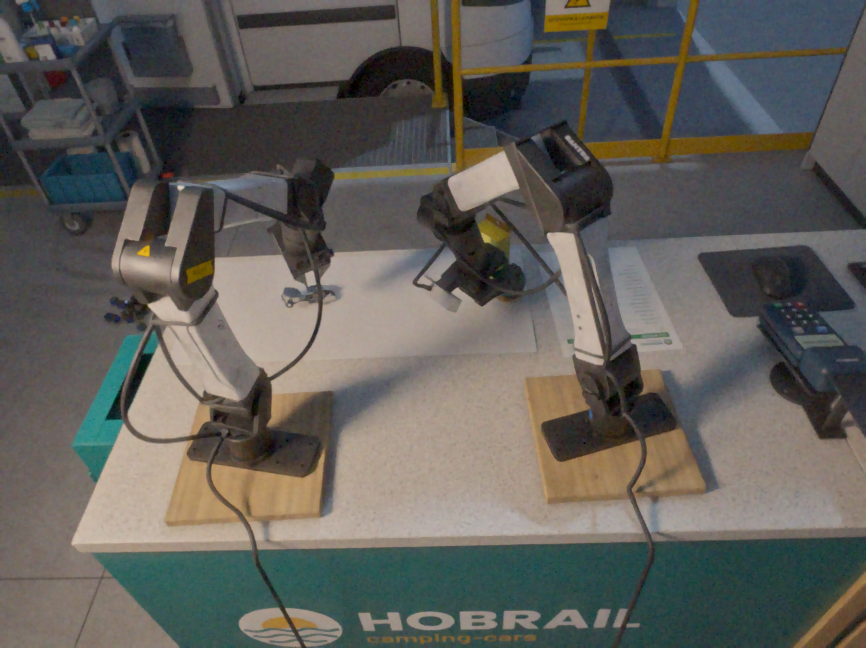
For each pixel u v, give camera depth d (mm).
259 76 4226
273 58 4141
